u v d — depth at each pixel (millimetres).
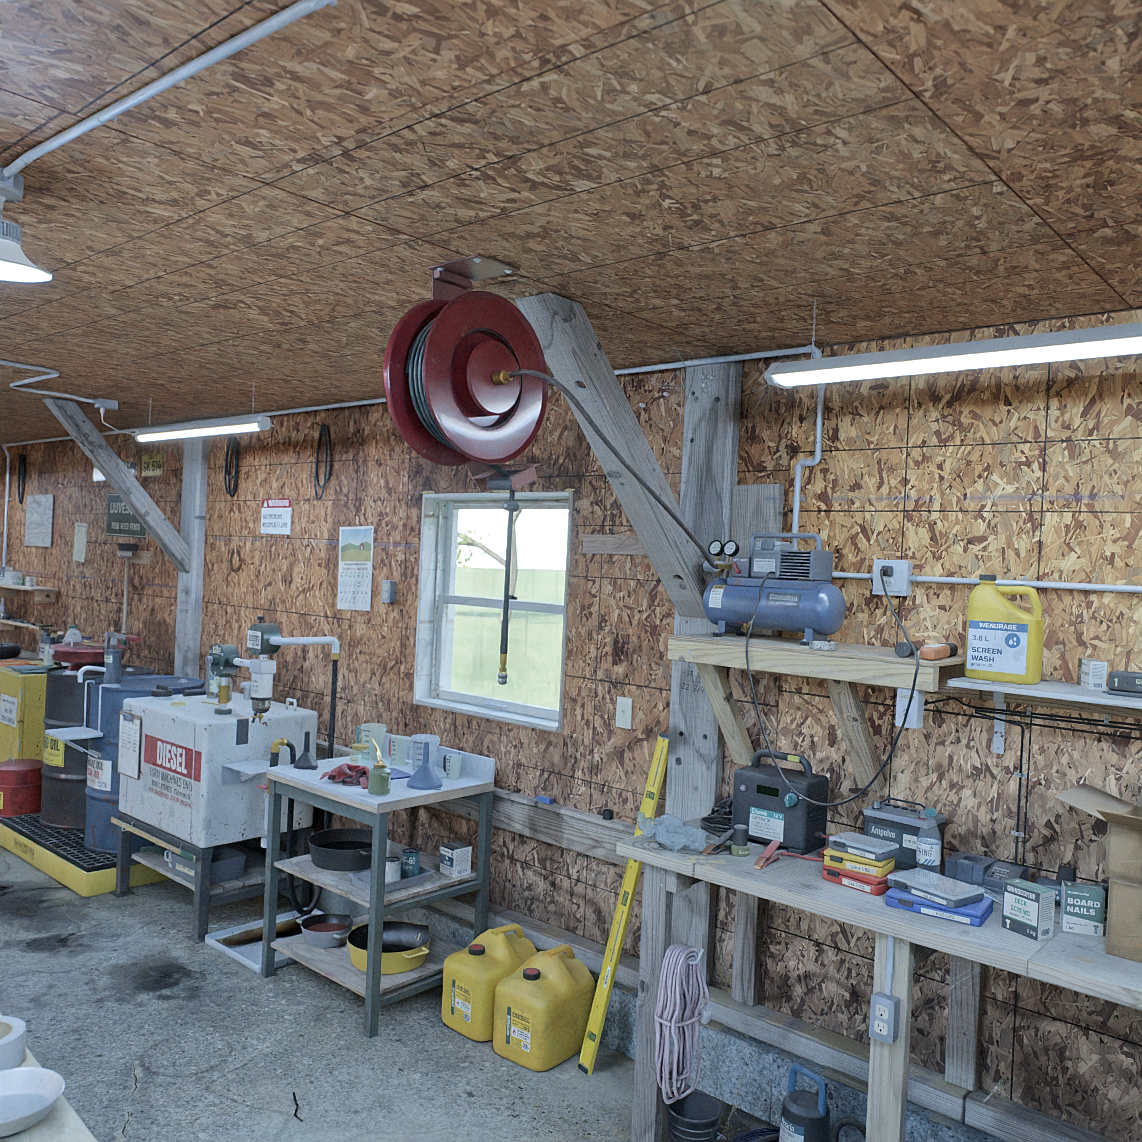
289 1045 3553
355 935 4046
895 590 3023
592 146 1788
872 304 2740
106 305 3169
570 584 3984
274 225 2306
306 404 5126
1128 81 1469
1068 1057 2723
